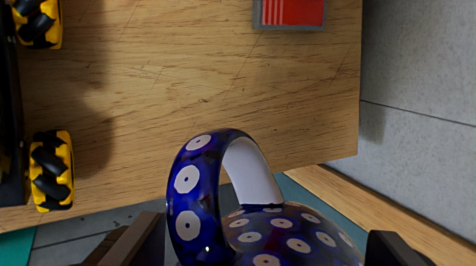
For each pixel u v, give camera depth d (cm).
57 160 26.4
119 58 31.6
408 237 41.9
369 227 48.2
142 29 31.7
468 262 35.1
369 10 43.4
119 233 10.6
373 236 10.9
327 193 56.5
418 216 41.1
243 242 11.7
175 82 33.8
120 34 31.2
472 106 33.3
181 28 32.8
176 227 10.4
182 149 11.5
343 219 55.7
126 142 33.6
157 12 31.8
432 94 37.1
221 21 33.9
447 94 35.5
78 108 31.5
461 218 36.4
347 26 38.6
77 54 30.4
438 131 37.2
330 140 41.5
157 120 34.1
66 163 27.1
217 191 10.3
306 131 40.1
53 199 27.2
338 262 11.7
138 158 34.4
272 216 13.7
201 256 10.2
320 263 11.1
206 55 34.2
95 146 32.8
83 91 31.3
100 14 30.3
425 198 40.2
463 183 35.5
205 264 10.2
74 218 110.1
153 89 33.3
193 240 10.1
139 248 9.0
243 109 36.9
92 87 31.5
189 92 34.5
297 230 12.7
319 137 40.9
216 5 33.3
